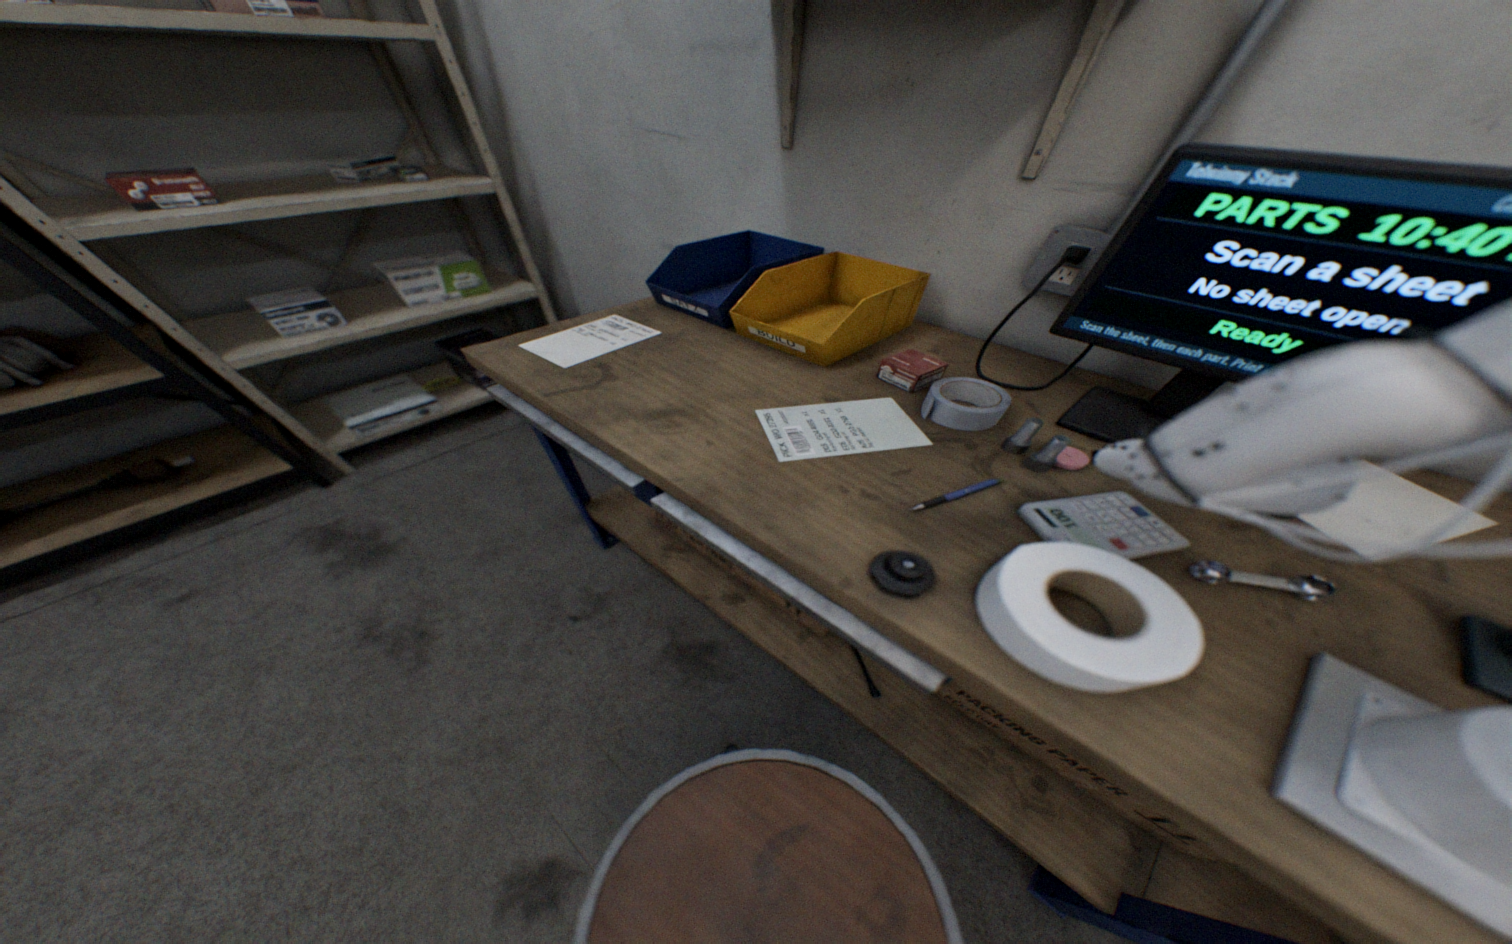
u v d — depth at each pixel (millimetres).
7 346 1125
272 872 885
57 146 1156
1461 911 289
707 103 961
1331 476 310
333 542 1487
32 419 1105
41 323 1315
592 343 855
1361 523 544
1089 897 719
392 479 1714
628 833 482
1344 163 420
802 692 1158
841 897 446
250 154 1368
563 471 1132
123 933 820
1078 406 703
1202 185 484
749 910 438
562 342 856
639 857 466
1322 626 442
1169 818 354
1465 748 295
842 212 929
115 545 1462
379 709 1109
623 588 1378
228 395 1698
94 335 1370
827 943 423
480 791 989
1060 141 654
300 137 1411
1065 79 599
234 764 1018
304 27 1023
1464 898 289
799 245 986
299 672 1172
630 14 942
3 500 1420
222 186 1323
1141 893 722
